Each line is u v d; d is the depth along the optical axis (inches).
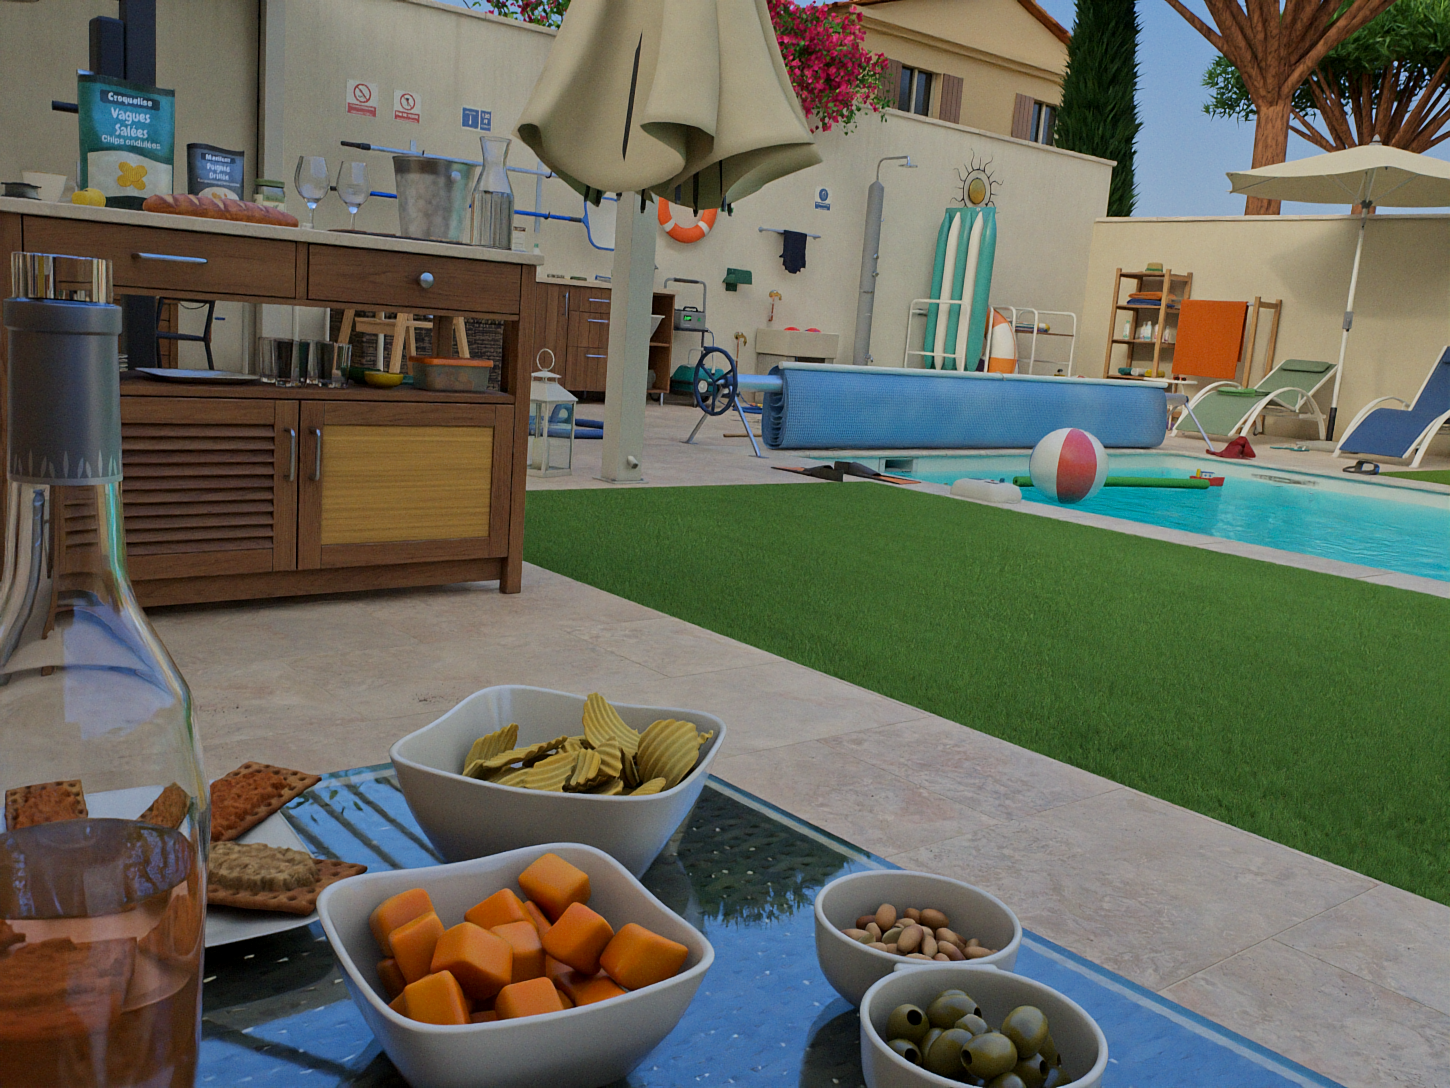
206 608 107.31
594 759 26.85
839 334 455.91
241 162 112.87
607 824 25.65
